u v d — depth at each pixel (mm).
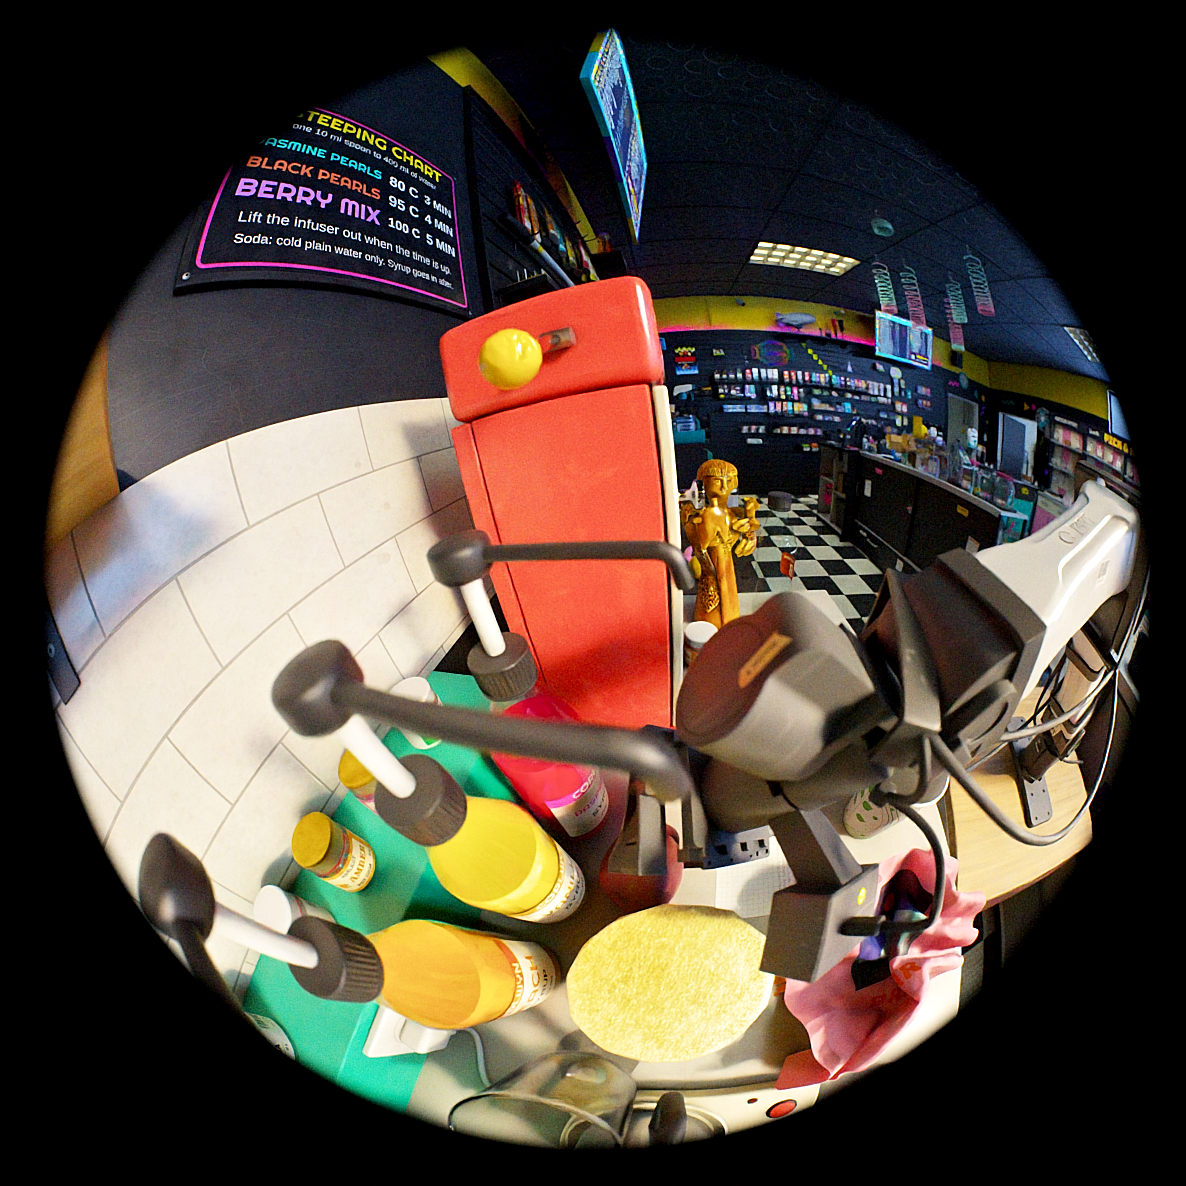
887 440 2255
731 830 147
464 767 235
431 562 135
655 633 279
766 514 3579
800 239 1251
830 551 2526
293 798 145
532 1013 96
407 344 285
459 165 199
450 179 198
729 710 97
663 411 188
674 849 198
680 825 259
